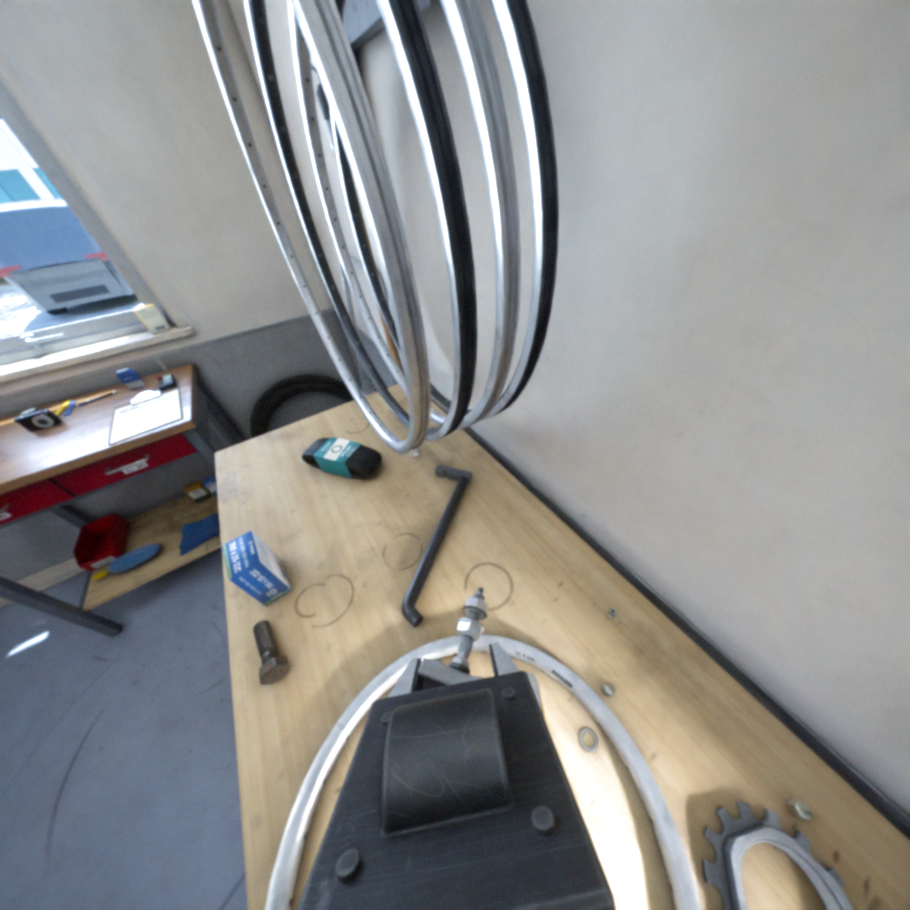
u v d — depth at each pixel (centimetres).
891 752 32.9
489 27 35.5
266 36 43.6
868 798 37.1
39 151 107.5
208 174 123.9
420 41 22.0
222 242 136.4
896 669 29.5
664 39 24.5
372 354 148.0
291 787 37.7
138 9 98.1
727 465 34.3
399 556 58.7
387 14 20.9
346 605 52.9
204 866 97.5
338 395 194.5
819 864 31.0
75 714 128.6
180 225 127.2
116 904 93.5
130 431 113.0
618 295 36.4
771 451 30.3
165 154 115.8
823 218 21.8
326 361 187.9
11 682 138.9
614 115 29.3
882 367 22.4
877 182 19.5
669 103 25.8
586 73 29.7
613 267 35.5
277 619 52.0
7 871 99.7
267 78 48.0
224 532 65.7
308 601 53.8
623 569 57.2
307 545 61.9
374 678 43.2
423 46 22.0
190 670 137.1
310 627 50.7
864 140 19.2
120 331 140.6
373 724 13.4
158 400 127.9
